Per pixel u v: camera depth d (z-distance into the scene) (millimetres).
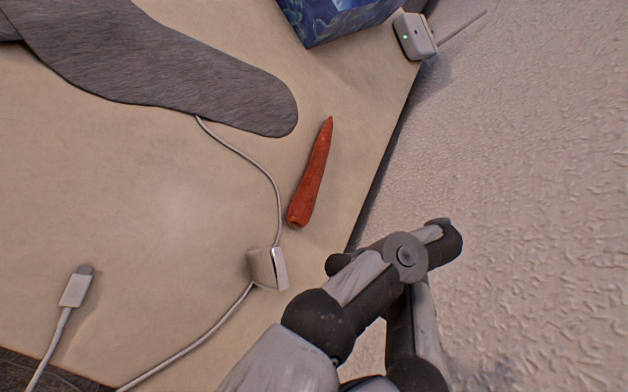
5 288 177
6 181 189
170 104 262
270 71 344
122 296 210
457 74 483
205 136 277
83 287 194
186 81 275
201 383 227
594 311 160
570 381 149
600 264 171
